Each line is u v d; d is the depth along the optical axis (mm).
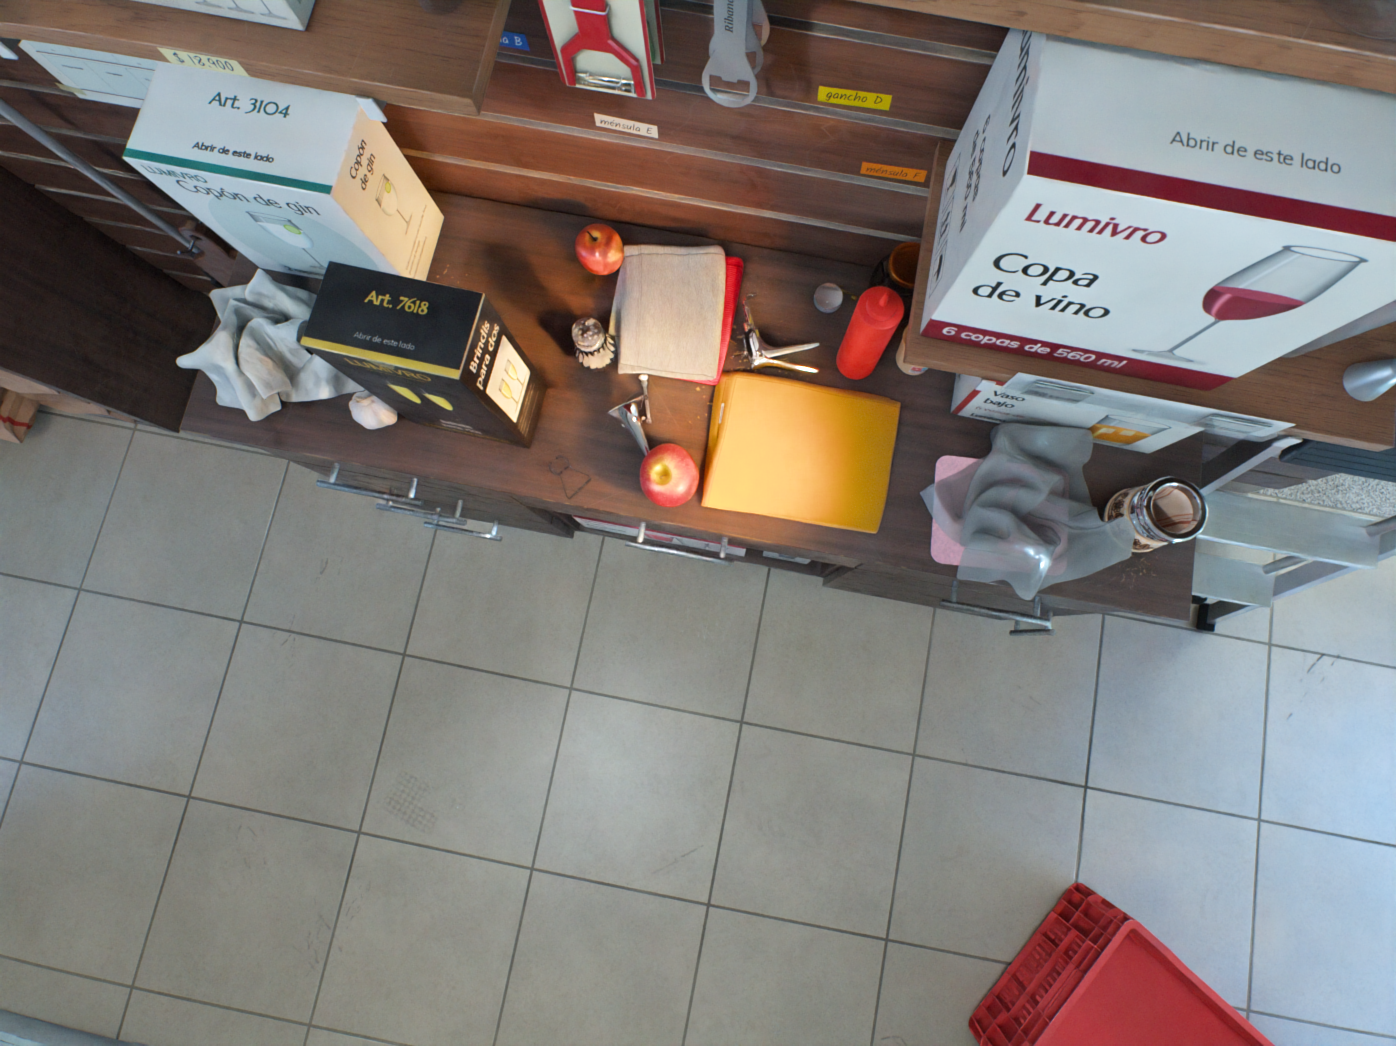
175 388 1589
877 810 1494
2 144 1088
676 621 1558
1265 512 1143
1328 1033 1425
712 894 1463
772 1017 1424
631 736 1516
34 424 1624
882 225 875
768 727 1523
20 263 1221
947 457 920
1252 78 447
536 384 891
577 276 962
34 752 1501
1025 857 1479
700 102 728
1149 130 441
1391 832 1492
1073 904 1430
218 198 787
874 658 1548
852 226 901
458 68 507
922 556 901
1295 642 1559
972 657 1549
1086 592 894
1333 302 498
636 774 1503
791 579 1576
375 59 508
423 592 1565
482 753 1508
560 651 1546
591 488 913
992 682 1541
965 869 1475
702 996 1430
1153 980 1427
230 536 1583
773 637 1554
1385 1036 1425
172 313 1545
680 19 633
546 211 979
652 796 1496
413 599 1562
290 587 1565
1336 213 432
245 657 1538
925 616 1564
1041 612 1209
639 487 913
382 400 834
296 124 748
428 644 1546
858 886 1468
